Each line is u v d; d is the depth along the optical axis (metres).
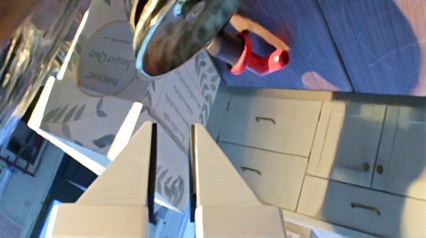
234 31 0.336
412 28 0.244
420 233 1.435
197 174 0.129
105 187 0.121
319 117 1.886
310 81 0.348
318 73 0.332
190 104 0.361
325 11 0.266
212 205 0.118
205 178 0.128
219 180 0.128
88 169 3.744
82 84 0.331
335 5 0.257
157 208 2.453
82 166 3.827
